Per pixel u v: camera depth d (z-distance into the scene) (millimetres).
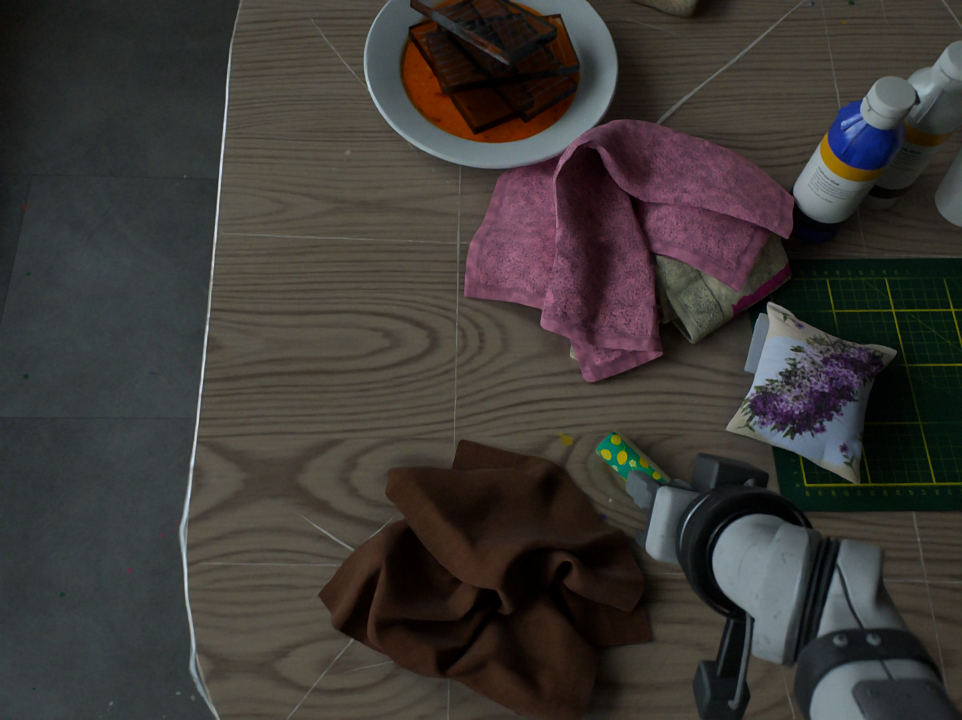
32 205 1676
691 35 912
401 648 638
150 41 1837
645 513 548
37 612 1393
